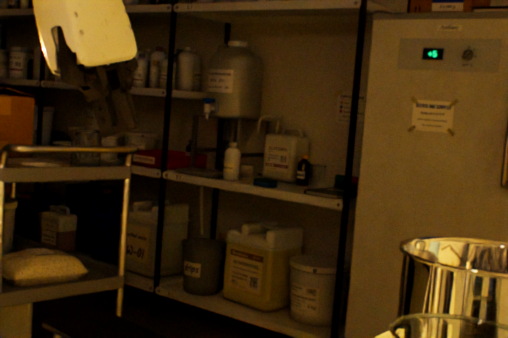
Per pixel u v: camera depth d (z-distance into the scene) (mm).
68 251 4162
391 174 2568
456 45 2406
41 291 2081
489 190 2352
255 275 3311
